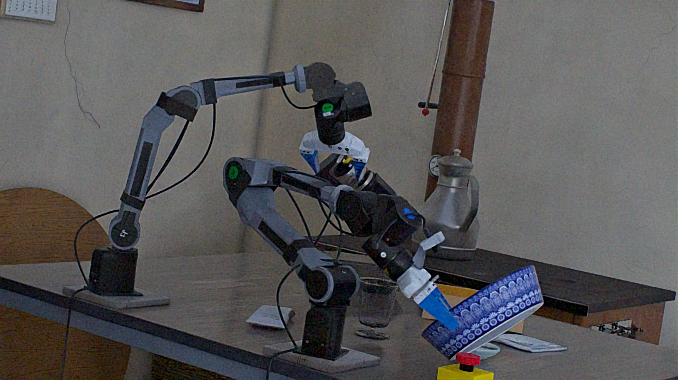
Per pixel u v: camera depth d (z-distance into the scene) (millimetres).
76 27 4118
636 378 2654
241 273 3251
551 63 4220
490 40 4345
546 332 3026
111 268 2683
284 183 2471
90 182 4270
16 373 3942
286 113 4818
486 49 4036
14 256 3971
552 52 4218
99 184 4303
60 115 4124
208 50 4611
